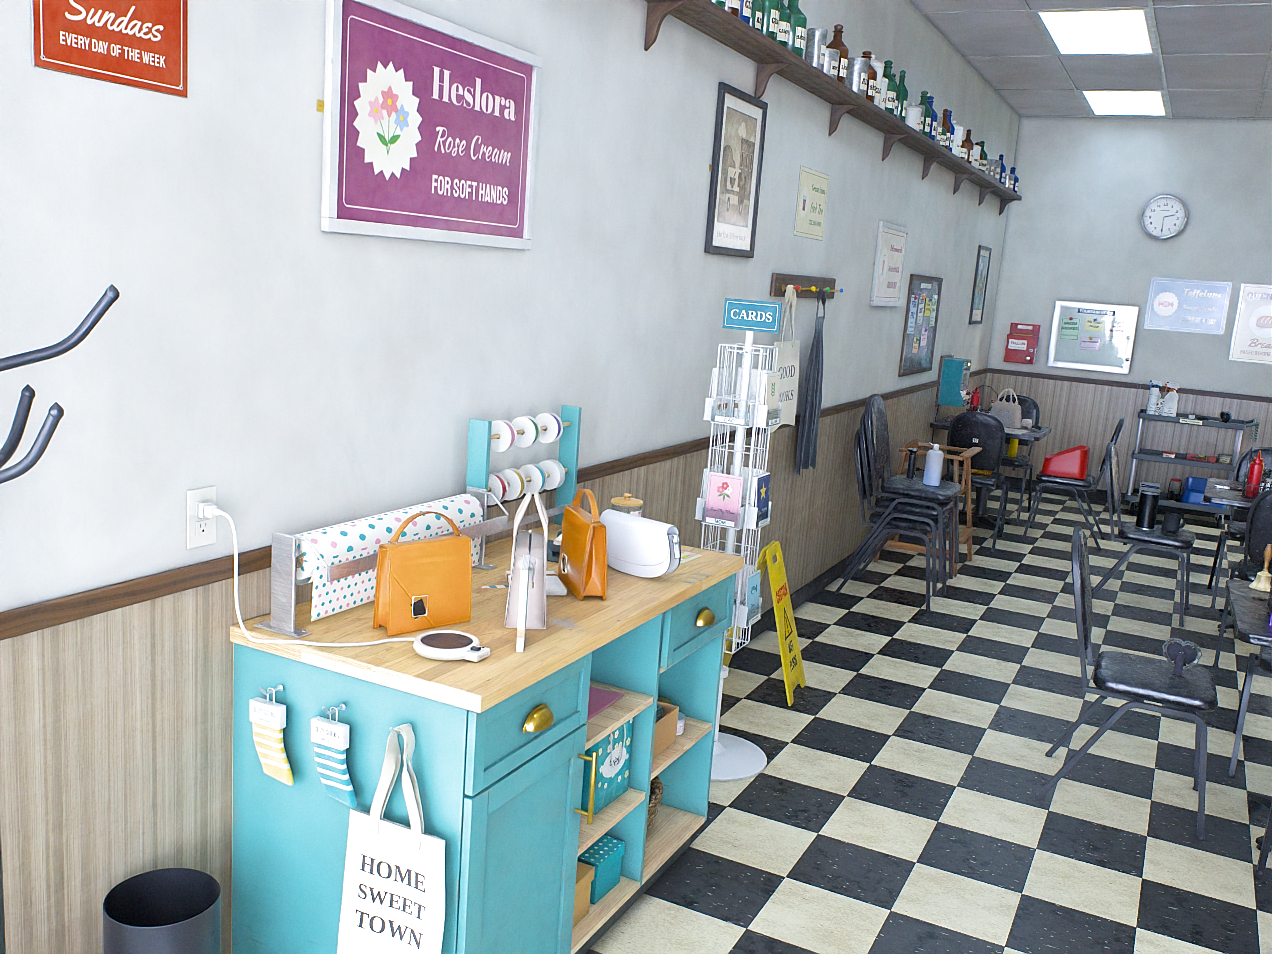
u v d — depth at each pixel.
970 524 7.126
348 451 2.538
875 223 6.109
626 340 3.680
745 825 3.493
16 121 1.731
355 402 2.534
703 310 4.204
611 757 2.756
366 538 2.404
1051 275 9.683
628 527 2.862
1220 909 3.209
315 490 2.461
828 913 3.039
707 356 4.305
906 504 5.991
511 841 2.246
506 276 2.999
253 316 2.224
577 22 3.122
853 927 2.981
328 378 2.444
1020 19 6.273
